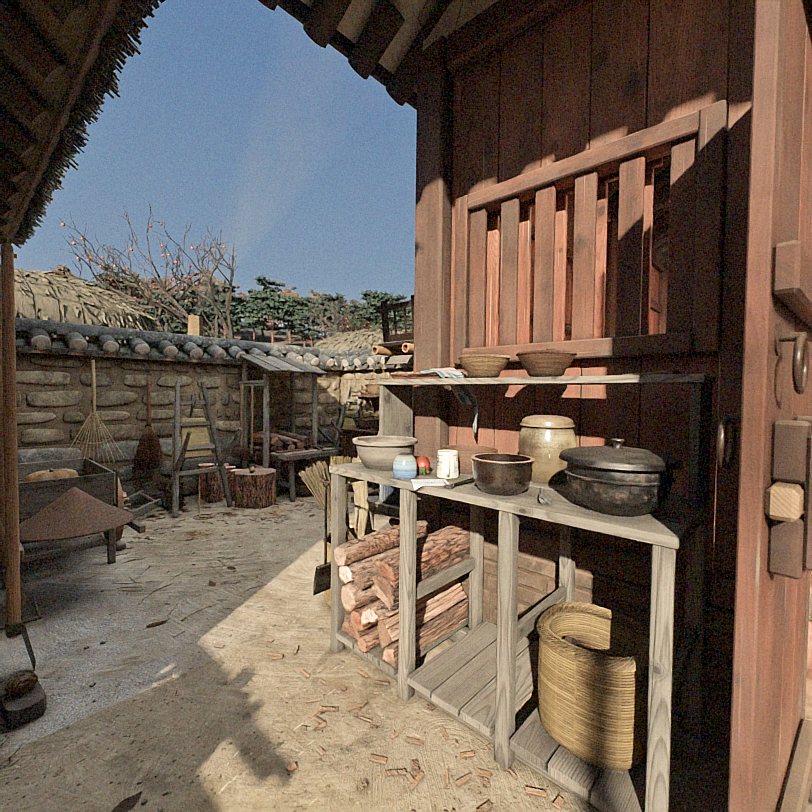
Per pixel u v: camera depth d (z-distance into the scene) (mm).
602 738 1085
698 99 1402
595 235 1625
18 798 1126
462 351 2004
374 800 1131
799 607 1064
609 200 4100
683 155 1420
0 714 1415
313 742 1316
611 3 1578
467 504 2050
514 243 1845
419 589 1548
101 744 1300
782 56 680
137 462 3912
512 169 1864
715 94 1371
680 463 1041
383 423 1961
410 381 1825
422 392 2133
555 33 1724
